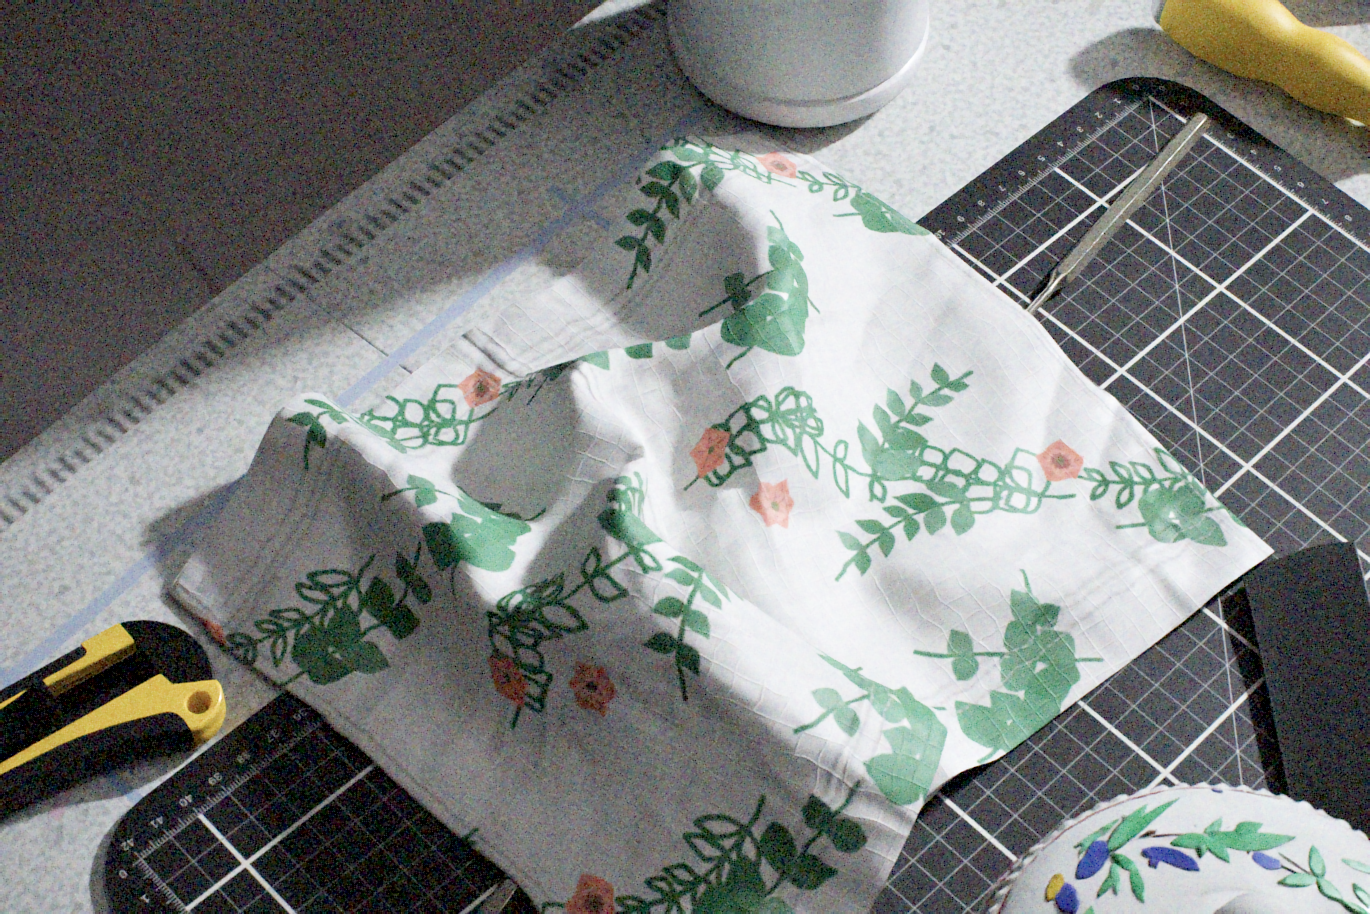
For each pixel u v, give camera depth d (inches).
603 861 25.76
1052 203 32.17
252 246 73.67
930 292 31.04
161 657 27.15
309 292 31.07
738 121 33.05
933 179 32.51
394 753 26.89
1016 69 33.81
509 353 30.43
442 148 32.62
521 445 28.94
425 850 26.32
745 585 27.69
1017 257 31.59
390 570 27.87
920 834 26.59
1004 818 26.73
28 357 70.93
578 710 26.35
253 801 26.61
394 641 27.72
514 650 26.51
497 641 26.57
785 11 31.10
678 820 25.61
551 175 32.37
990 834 26.61
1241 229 32.00
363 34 79.22
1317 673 27.75
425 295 31.09
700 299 30.34
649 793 25.81
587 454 27.97
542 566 26.82
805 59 31.70
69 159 75.67
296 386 30.17
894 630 28.00
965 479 29.25
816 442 28.82
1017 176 32.44
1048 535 28.79
